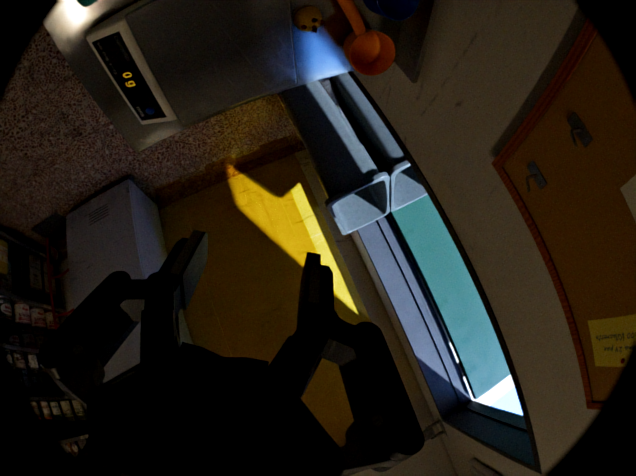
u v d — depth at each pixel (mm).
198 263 145
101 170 1566
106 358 94
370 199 1672
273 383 84
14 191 1186
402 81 705
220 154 2020
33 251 1595
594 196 285
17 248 1440
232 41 373
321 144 1305
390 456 76
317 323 115
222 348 1772
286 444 72
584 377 334
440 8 437
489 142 502
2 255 1210
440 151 684
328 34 508
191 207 2116
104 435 54
